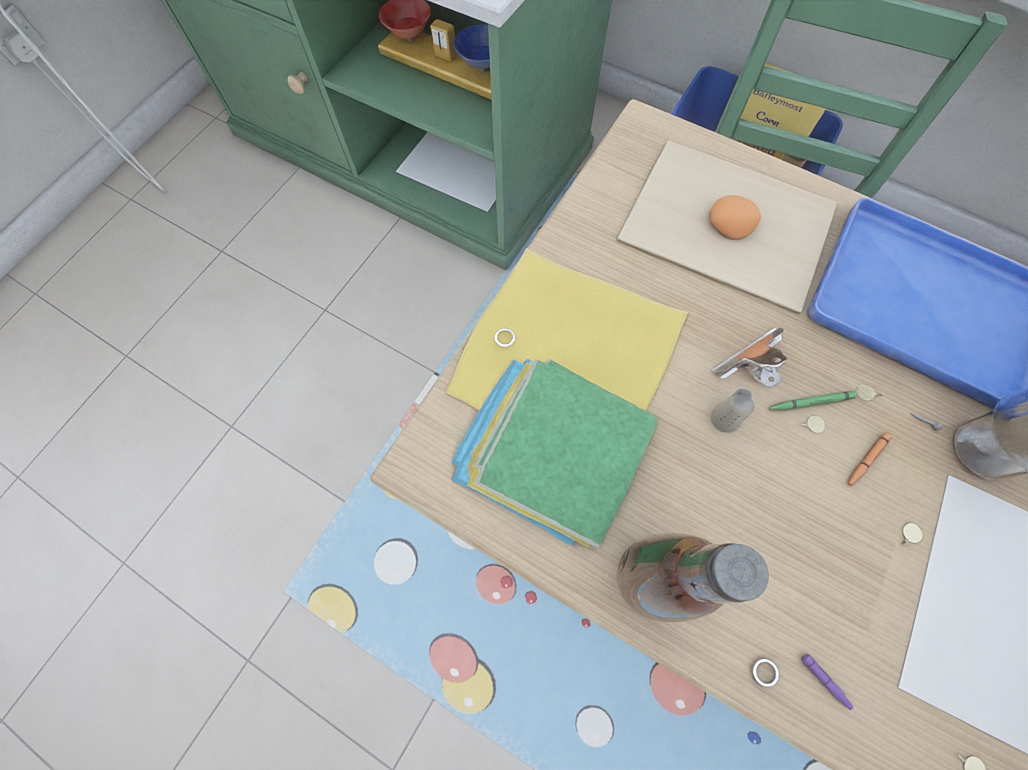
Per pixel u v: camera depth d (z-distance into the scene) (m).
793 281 0.588
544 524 0.491
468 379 0.555
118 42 1.267
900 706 0.441
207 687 0.948
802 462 0.520
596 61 1.134
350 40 1.052
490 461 0.500
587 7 0.952
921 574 0.479
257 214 1.336
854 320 0.573
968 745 0.429
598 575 0.485
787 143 0.873
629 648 0.961
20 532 1.053
